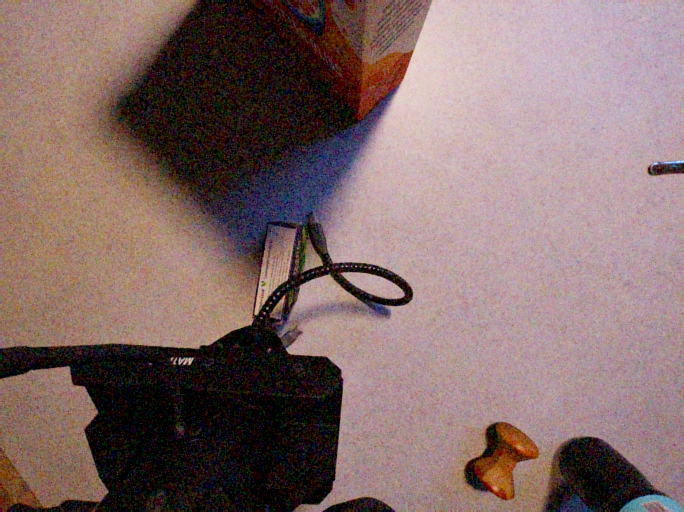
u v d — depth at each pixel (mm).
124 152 307
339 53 199
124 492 93
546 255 303
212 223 312
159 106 300
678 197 291
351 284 308
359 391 328
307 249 312
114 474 111
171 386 100
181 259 318
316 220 298
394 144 296
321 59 239
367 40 161
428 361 321
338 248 310
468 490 337
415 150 296
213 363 119
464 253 306
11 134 309
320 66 255
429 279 310
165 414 125
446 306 313
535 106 287
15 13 294
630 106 283
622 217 296
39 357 51
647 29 275
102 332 331
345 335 321
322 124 296
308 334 323
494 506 339
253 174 304
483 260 306
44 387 342
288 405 127
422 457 335
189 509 89
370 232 307
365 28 149
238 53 291
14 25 296
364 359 323
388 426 332
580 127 287
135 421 129
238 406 124
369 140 296
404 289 234
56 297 329
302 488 120
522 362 317
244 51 291
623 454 325
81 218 317
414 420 330
